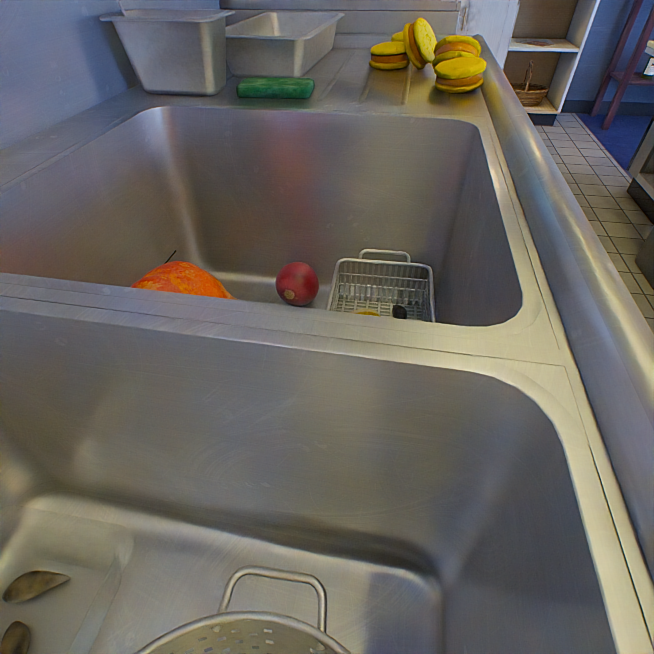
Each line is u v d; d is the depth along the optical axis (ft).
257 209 2.245
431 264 2.252
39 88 1.668
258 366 0.828
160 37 1.885
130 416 1.075
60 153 1.511
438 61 2.175
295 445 1.015
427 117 1.779
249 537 1.438
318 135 1.916
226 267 2.564
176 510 1.475
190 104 1.963
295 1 3.046
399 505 1.130
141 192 1.962
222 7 3.157
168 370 0.898
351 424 0.906
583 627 0.501
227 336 0.791
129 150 1.840
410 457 0.952
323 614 0.957
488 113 1.804
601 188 7.866
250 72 2.289
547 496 0.642
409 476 1.012
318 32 2.203
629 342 0.660
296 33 2.899
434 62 2.200
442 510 1.075
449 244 2.066
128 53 1.969
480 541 0.949
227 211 2.290
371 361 0.755
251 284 2.534
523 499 0.736
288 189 2.130
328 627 1.257
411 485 1.041
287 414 0.927
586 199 7.538
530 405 0.684
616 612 0.458
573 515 0.557
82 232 1.622
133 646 1.229
